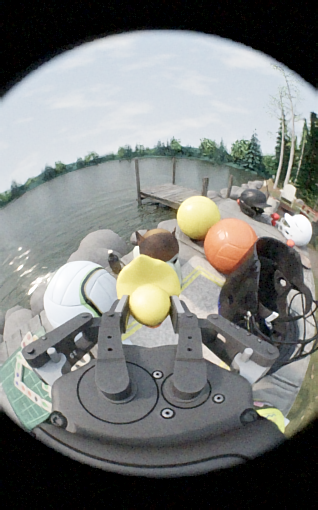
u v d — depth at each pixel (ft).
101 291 0.749
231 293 0.740
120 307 0.314
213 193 9.588
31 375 0.417
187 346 0.164
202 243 2.040
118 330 0.195
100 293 0.737
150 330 1.069
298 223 1.826
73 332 0.181
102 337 0.168
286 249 0.680
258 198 2.505
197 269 1.617
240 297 0.636
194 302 1.282
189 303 1.276
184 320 0.265
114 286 0.886
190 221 1.701
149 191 9.919
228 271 1.285
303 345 0.230
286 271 0.736
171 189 10.388
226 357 0.194
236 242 1.123
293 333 0.536
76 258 2.960
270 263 0.834
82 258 2.919
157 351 0.173
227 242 1.169
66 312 0.573
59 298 0.587
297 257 0.604
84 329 0.212
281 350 0.511
